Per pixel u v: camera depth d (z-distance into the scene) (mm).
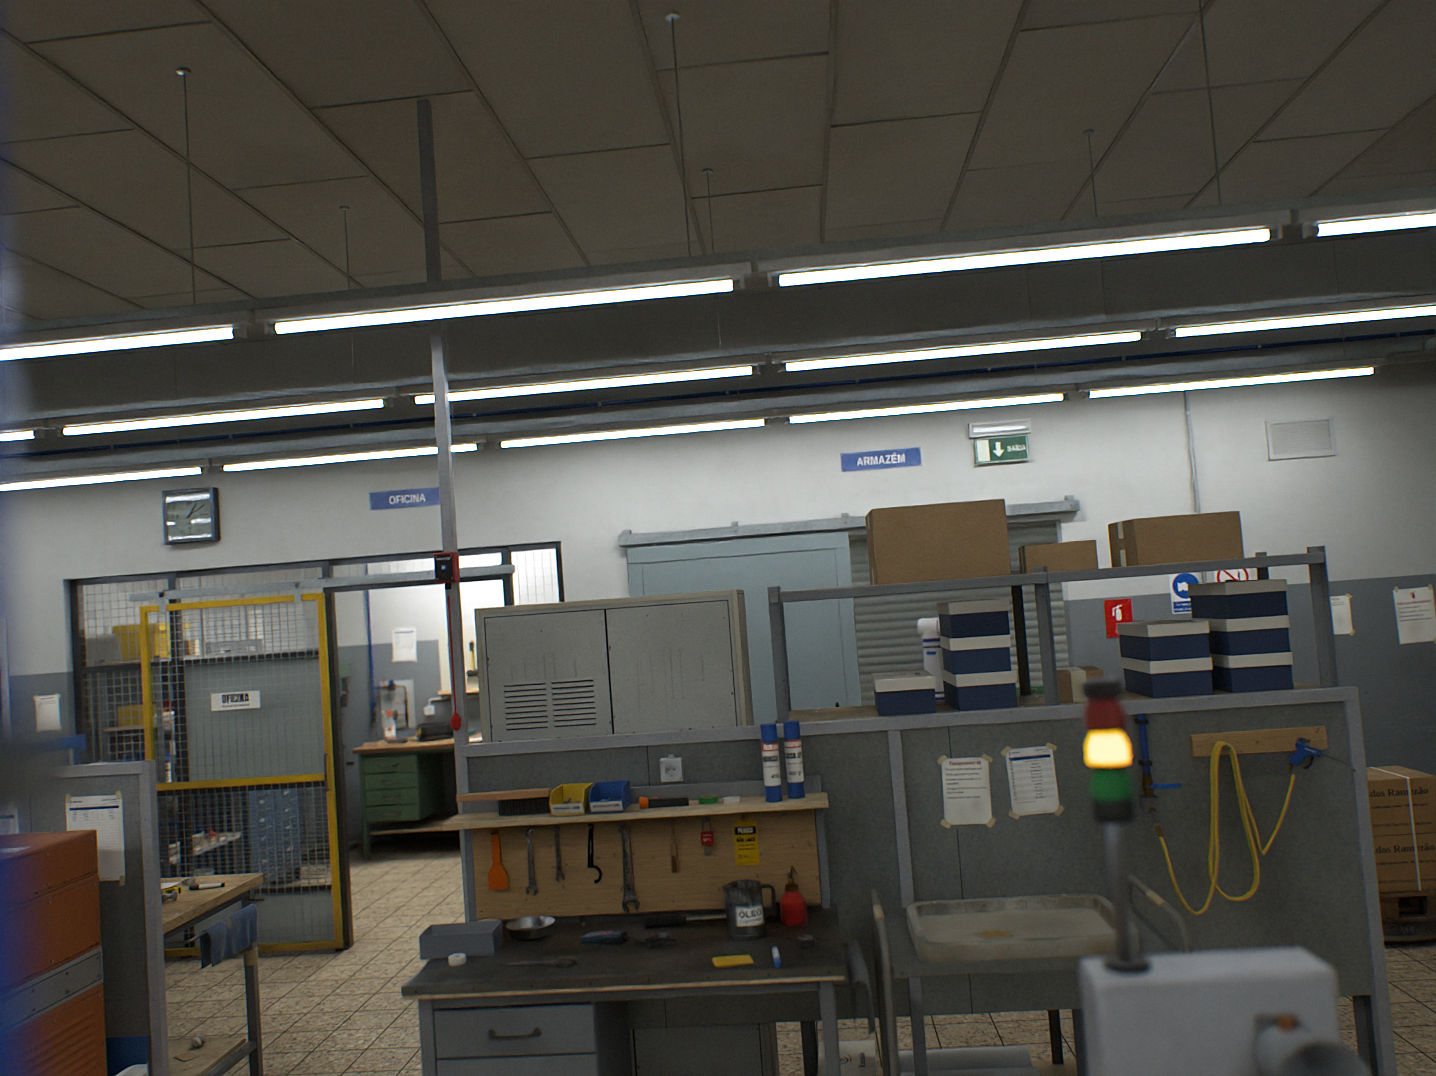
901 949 3162
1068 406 6410
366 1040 5110
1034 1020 4775
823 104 4117
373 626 10073
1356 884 3502
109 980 3939
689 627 3773
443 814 9935
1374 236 6313
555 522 6613
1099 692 1689
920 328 6501
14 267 5222
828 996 3005
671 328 6618
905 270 3313
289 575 9880
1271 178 5254
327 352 6779
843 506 6483
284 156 4228
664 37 3558
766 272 3337
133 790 3968
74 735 6706
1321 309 4414
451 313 3417
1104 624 6332
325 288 5878
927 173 4882
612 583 6568
